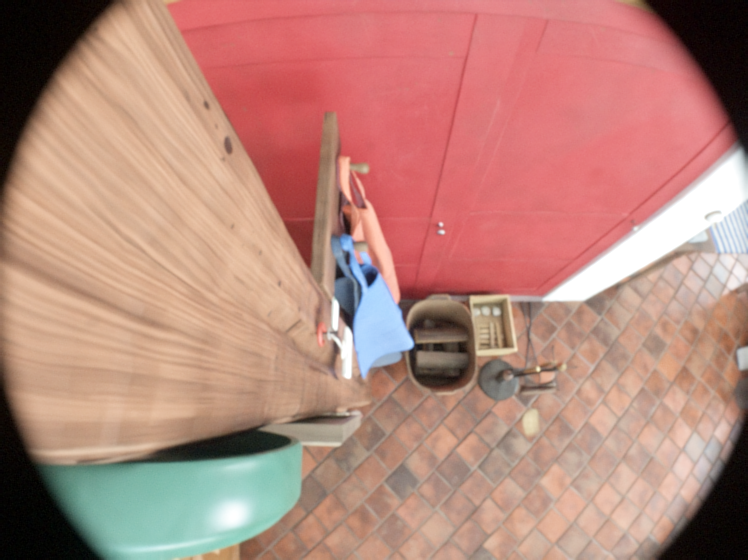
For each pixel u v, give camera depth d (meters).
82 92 0.090
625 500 1.793
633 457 1.872
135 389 0.119
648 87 0.680
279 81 0.688
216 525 0.137
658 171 0.965
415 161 0.938
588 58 0.635
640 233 1.294
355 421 0.550
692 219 1.163
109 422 0.106
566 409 1.984
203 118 0.169
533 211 1.225
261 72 0.664
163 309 0.138
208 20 0.525
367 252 0.952
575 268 1.742
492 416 1.990
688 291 2.197
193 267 0.169
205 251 0.177
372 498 1.863
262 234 0.255
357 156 0.920
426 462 1.918
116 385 0.109
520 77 0.692
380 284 0.758
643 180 1.015
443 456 1.926
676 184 1.010
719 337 2.081
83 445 0.094
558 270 1.786
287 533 1.811
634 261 1.569
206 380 0.171
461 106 0.746
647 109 0.743
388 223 1.271
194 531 0.130
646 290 2.212
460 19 0.553
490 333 2.096
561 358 2.086
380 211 1.190
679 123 0.768
